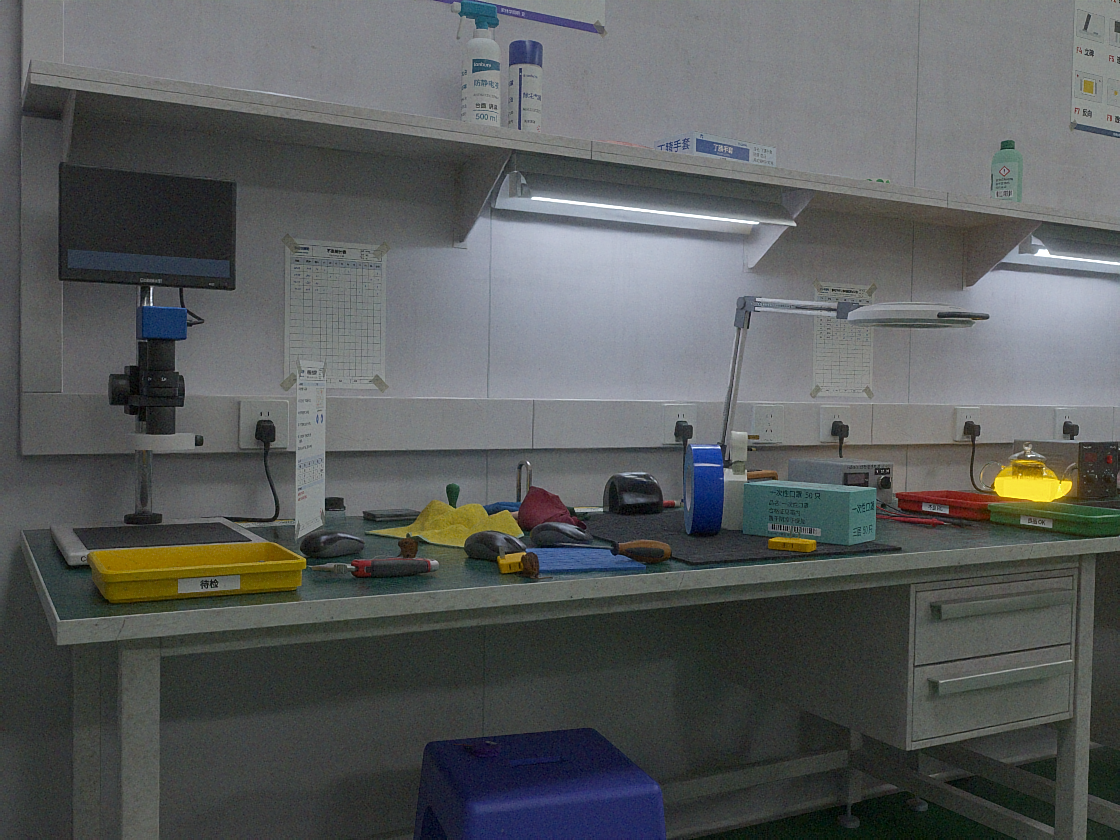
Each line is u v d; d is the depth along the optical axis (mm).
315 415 1746
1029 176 2908
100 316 1817
